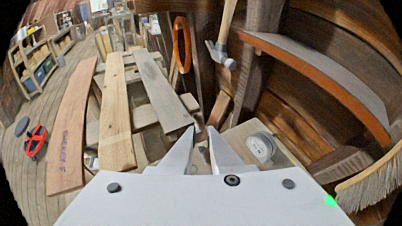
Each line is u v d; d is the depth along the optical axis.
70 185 0.296
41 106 1.339
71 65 2.281
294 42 0.279
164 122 0.532
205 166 0.307
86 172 0.483
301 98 0.402
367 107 0.110
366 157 0.157
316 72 0.163
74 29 3.365
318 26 0.243
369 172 0.104
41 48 1.504
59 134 0.411
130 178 0.056
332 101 0.302
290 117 0.481
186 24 0.522
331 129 0.334
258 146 0.311
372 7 0.085
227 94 0.841
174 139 1.253
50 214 0.537
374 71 0.161
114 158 0.399
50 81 1.815
